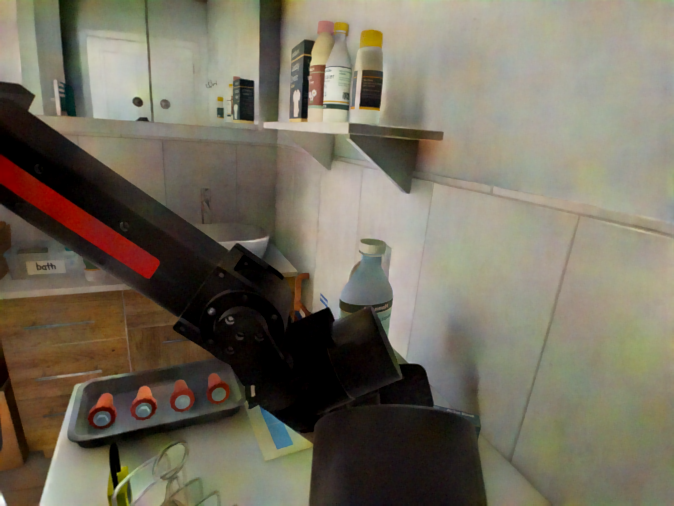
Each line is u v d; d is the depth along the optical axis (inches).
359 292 26.55
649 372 16.23
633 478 16.89
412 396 12.93
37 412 52.25
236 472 19.52
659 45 15.15
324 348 11.24
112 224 9.66
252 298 10.21
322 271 51.91
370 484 4.42
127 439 20.70
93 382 23.73
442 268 28.77
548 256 20.56
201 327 10.44
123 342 53.99
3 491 50.95
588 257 18.55
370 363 10.88
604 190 17.85
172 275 10.12
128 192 10.48
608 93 17.35
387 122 35.06
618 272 17.29
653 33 15.31
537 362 21.59
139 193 10.88
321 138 45.56
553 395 20.72
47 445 54.21
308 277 56.85
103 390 24.07
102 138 58.85
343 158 43.67
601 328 18.14
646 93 15.86
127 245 9.88
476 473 4.81
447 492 4.37
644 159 16.17
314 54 36.97
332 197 47.27
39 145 9.33
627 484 17.14
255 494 18.41
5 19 49.77
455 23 26.24
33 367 50.28
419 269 31.50
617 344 17.48
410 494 4.28
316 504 4.79
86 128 57.80
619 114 16.98
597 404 18.47
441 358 29.48
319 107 37.66
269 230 74.18
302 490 18.81
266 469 19.84
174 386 24.43
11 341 48.26
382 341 10.87
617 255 17.29
